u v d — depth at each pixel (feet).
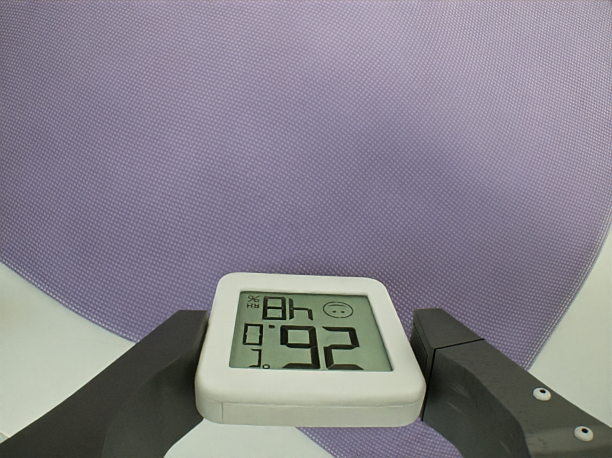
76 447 0.260
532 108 0.605
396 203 0.578
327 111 0.580
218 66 0.573
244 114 0.571
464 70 0.601
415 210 0.579
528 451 0.259
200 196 0.558
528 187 0.593
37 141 0.546
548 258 0.588
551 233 0.591
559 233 0.592
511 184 0.593
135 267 0.543
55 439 0.265
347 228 0.570
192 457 0.534
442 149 0.589
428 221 0.579
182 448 0.534
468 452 0.347
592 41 0.623
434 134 0.589
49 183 0.543
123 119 0.557
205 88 0.569
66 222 0.540
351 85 0.585
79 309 0.533
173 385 0.360
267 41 0.581
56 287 0.532
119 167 0.552
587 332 0.590
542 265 0.586
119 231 0.545
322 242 0.566
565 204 0.595
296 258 0.562
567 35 0.620
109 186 0.549
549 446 0.260
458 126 0.593
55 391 0.526
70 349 0.532
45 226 0.537
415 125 0.588
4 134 0.542
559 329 0.587
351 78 0.586
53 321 0.533
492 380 0.328
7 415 0.517
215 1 0.580
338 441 0.546
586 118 0.610
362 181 0.576
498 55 0.608
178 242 0.551
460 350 0.368
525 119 0.602
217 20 0.578
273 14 0.585
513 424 0.290
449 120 0.593
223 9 0.580
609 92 0.618
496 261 0.582
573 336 0.588
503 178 0.593
